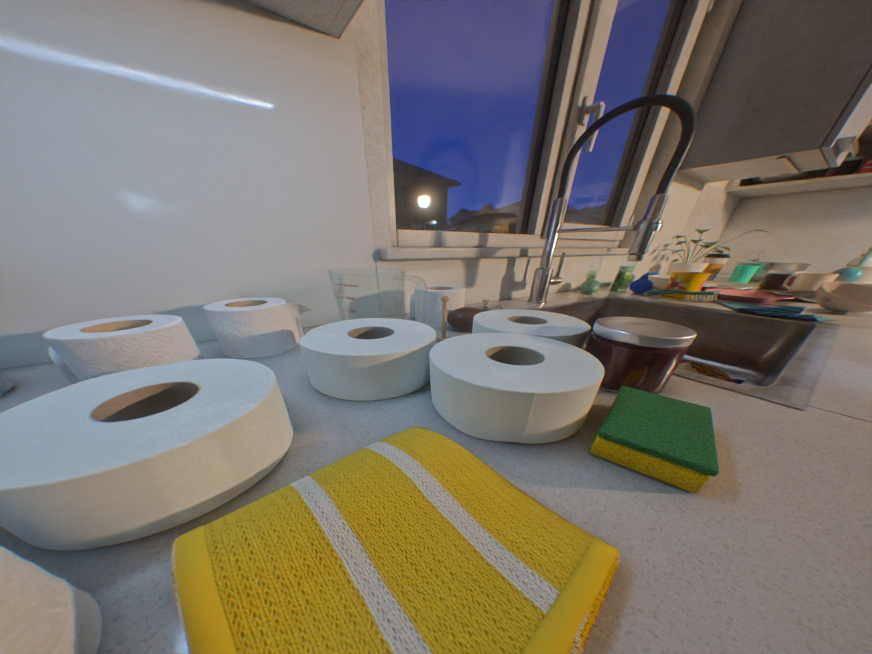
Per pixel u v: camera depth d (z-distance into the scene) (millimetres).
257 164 390
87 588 127
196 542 121
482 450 215
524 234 847
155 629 114
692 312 734
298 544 123
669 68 851
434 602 112
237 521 133
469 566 124
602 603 118
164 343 279
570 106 718
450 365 232
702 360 744
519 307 719
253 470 179
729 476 192
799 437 232
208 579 107
